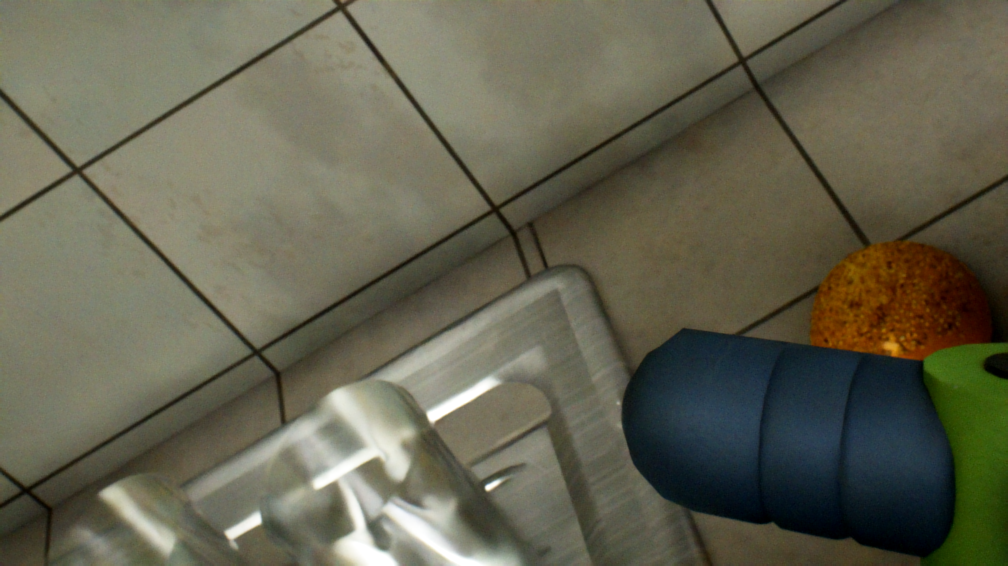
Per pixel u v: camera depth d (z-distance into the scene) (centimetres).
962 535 9.5
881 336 53.2
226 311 72.0
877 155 64.7
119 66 63.7
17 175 65.4
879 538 9.9
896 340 52.9
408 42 66.4
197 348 72.8
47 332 70.2
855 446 9.8
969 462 9.5
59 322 70.0
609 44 69.0
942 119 64.3
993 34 66.6
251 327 72.9
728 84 71.8
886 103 66.8
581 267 69.0
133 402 73.6
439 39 66.7
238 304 71.9
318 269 71.9
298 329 73.6
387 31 65.9
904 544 9.8
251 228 69.8
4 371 70.8
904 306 53.4
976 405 9.4
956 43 67.4
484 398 65.9
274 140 67.5
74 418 73.3
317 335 74.1
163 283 70.2
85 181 66.3
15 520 75.9
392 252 72.4
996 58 65.4
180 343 72.4
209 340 72.7
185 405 74.5
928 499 9.6
